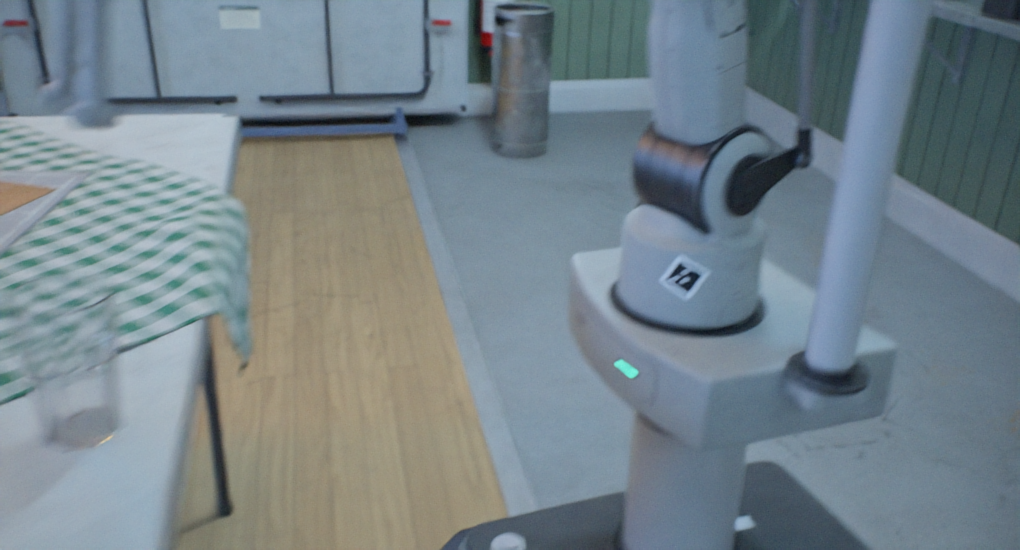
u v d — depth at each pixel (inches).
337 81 162.70
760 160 45.49
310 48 159.68
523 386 93.02
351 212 132.88
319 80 162.11
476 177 146.80
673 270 46.55
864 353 46.21
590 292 51.38
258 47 158.17
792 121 159.83
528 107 151.91
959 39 119.83
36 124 65.60
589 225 130.27
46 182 55.34
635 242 47.70
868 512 77.36
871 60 38.02
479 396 91.10
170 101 157.75
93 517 29.81
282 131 159.13
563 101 179.15
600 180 146.57
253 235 124.97
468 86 175.13
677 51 42.55
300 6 156.67
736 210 45.78
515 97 151.22
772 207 137.42
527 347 99.89
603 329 49.57
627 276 48.95
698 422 44.75
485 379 93.87
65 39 29.75
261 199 136.60
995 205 115.11
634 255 47.98
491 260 119.38
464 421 87.45
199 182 56.27
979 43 116.44
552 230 128.45
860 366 44.78
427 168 150.10
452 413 88.58
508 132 153.93
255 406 89.11
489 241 124.73
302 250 121.01
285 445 83.71
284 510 75.98
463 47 164.10
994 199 115.21
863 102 38.70
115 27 153.25
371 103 165.29
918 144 128.41
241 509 76.04
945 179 123.49
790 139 160.41
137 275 45.00
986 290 114.19
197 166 58.94
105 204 52.89
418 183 143.56
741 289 47.30
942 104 123.37
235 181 142.96
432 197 138.74
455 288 111.89
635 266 48.09
